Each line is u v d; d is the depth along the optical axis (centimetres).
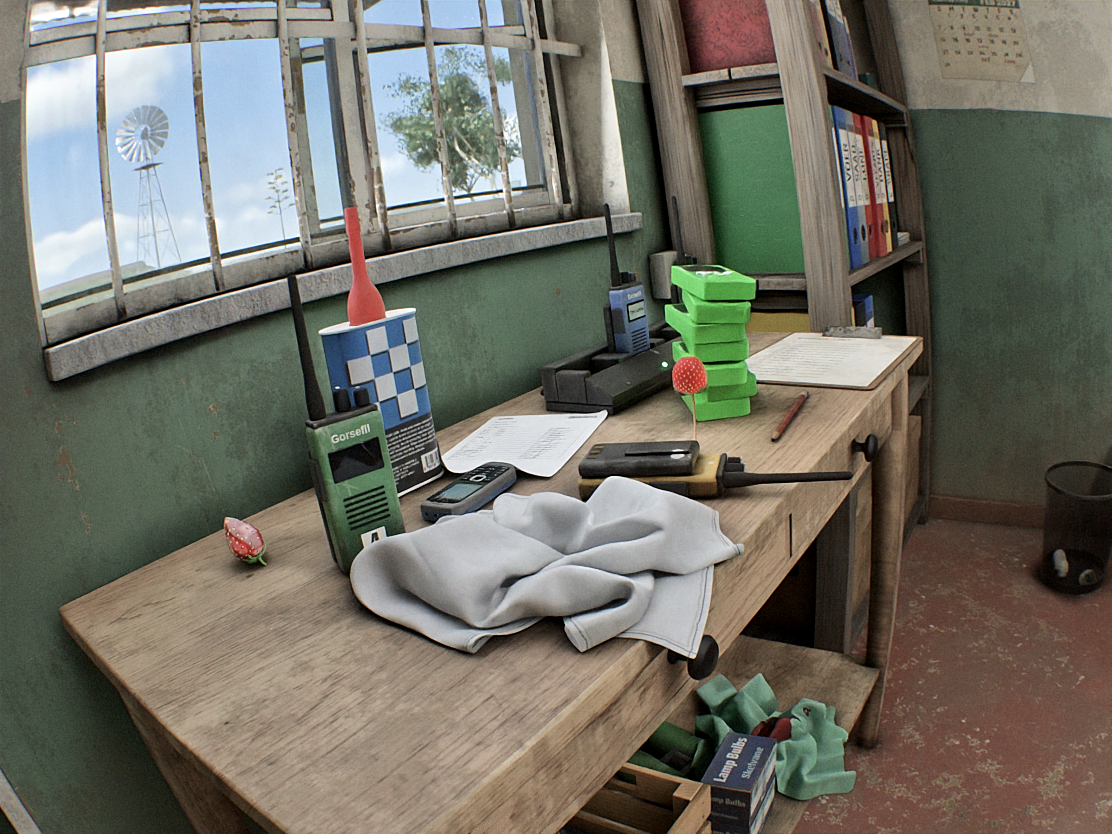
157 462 66.3
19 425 53.6
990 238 180.4
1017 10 147.1
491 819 38.9
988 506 203.5
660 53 125.8
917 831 103.6
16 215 50.4
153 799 64.5
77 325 66.1
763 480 59.7
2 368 51.6
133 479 64.2
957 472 208.4
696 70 128.9
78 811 56.4
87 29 59.1
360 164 94.9
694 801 76.3
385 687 41.0
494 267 103.2
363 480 55.1
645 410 88.3
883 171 158.2
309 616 50.2
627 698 49.5
